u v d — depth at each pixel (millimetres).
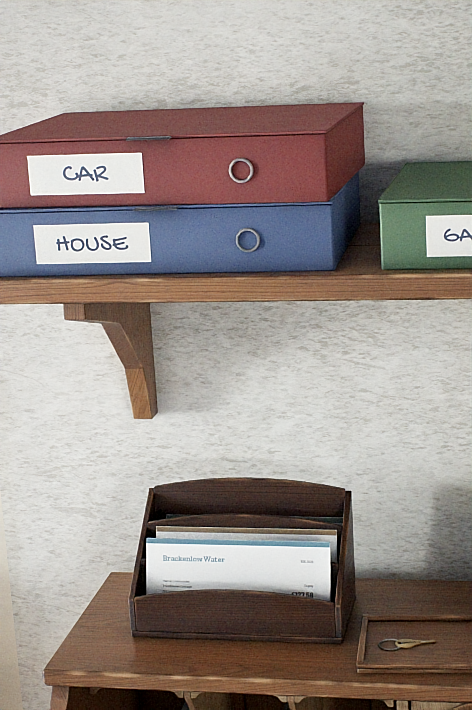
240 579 1715
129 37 1759
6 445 1926
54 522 1941
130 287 1536
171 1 1739
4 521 1954
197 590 1699
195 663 1655
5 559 1968
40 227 1554
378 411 1818
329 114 1603
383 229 1491
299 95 1739
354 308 1791
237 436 1862
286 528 1738
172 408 1869
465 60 1692
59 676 1659
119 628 1753
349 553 1737
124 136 1517
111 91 1780
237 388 1845
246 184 1502
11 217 1557
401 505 1843
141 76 1769
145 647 1701
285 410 1841
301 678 1607
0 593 1983
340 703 1890
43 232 1555
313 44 1720
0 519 1955
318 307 1799
